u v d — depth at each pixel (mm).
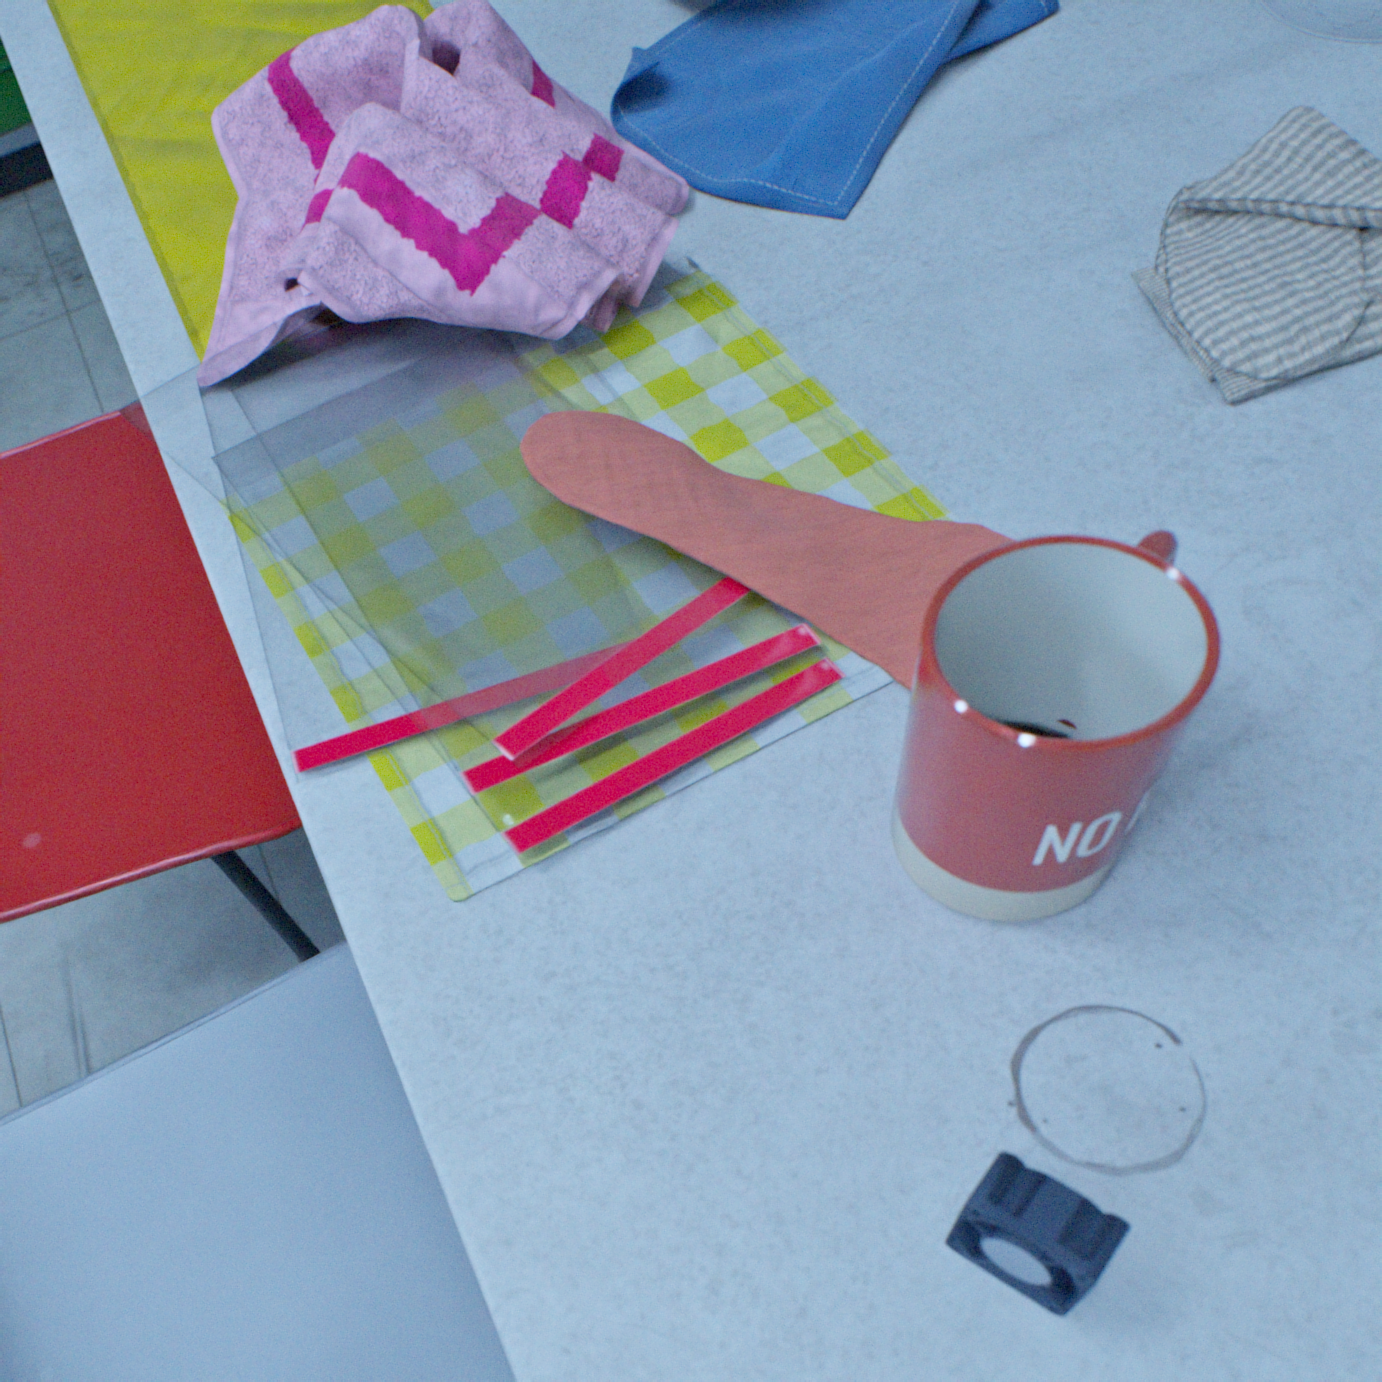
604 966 448
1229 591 476
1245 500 493
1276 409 510
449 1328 689
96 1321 722
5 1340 719
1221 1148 389
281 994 765
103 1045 1340
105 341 1852
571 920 458
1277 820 433
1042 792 364
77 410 1795
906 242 584
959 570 377
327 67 615
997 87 622
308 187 630
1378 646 456
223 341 620
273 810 829
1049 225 575
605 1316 395
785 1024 428
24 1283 732
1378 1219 373
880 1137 407
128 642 946
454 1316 692
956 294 565
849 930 439
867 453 531
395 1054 446
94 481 1004
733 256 598
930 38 618
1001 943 429
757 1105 417
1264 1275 372
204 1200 739
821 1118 412
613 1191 412
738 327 575
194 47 748
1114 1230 344
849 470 528
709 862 460
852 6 667
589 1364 390
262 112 645
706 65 664
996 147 603
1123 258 559
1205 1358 365
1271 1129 389
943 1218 393
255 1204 734
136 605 959
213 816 835
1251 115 586
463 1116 432
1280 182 522
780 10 675
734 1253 398
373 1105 742
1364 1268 368
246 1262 724
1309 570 474
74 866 838
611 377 574
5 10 803
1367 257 517
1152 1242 380
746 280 590
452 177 541
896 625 488
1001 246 574
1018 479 514
